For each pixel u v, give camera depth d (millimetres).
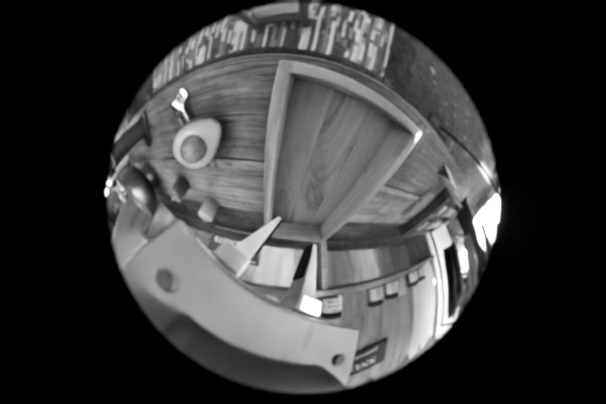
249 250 55
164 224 299
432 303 325
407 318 301
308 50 328
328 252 642
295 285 63
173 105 59
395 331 258
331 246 496
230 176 195
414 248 523
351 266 607
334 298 293
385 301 443
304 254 87
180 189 175
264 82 86
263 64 67
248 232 400
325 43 272
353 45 246
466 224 937
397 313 360
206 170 181
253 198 244
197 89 68
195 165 123
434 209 222
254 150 157
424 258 414
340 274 561
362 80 77
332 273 571
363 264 621
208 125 98
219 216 321
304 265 73
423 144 119
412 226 309
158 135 91
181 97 60
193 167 123
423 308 334
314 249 88
